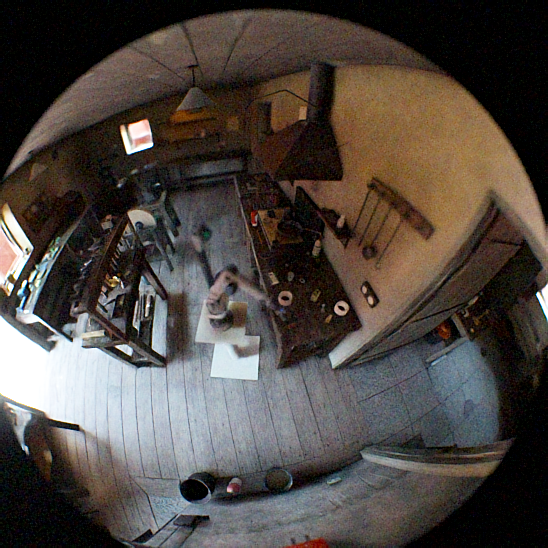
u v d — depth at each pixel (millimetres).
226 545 449
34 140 483
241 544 464
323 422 1663
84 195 2925
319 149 1132
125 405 1638
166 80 982
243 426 1642
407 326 1104
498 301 1536
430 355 2020
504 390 1460
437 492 381
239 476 1346
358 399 1782
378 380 1889
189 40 293
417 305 889
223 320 1259
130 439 1429
